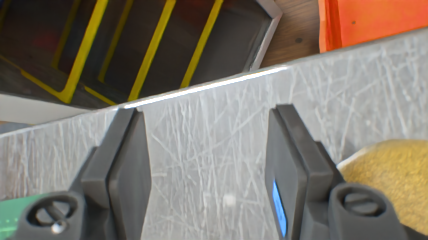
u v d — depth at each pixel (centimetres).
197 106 18.1
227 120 17.1
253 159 16.2
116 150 8.2
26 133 25.1
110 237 7.5
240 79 17.0
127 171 8.4
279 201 9.4
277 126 9.6
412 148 10.4
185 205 17.8
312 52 106.6
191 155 17.9
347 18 102.1
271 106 16.0
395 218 6.4
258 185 15.9
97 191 7.3
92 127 21.8
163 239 18.2
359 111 14.1
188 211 17.6
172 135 18.6
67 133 22.9
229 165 16.8
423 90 13.1
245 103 16.7
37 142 24.4
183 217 17.7
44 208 7.0
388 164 10.2
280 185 9.4
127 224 8.2
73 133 22.6
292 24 110.8
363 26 99.7
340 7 102.7
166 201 18.4
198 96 18.1
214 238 16.8
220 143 17.1
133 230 8.9
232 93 17.1
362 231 6.1
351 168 11.0
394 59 13.7
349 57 14.6
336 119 14.5
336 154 14.4
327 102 14.8
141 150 10.2
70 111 60.7
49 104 56.8
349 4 101.7
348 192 7.4
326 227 7.0
